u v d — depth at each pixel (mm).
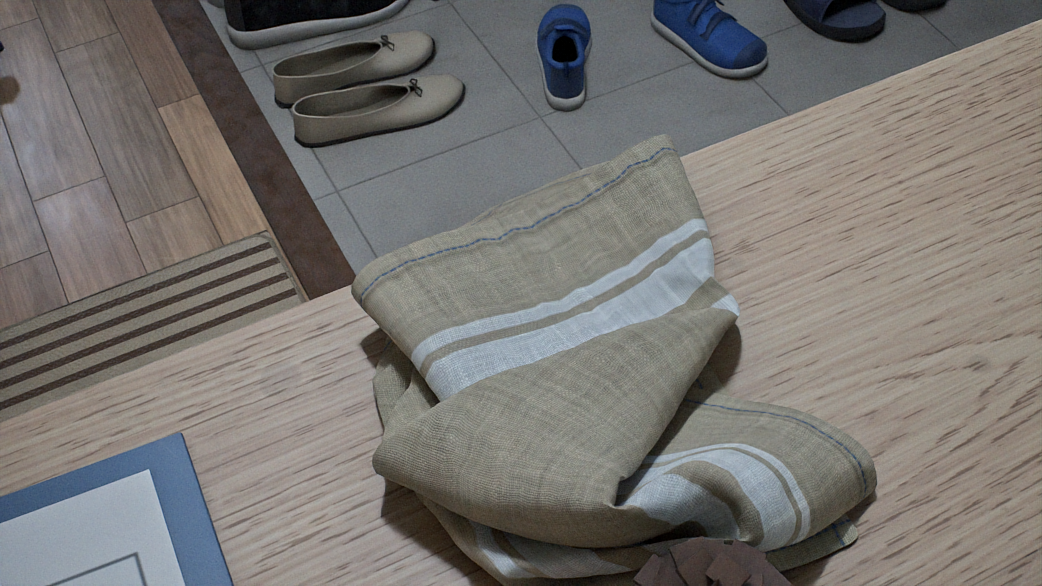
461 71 1993
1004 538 396
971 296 458
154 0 2125
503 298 440
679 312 451
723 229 482
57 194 1844
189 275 1729
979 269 466
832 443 402
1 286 1733
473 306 432
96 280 1735
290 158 1878
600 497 356
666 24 2012
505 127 1909
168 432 429
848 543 395
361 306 440
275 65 1929
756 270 468
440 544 399
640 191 472
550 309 446
